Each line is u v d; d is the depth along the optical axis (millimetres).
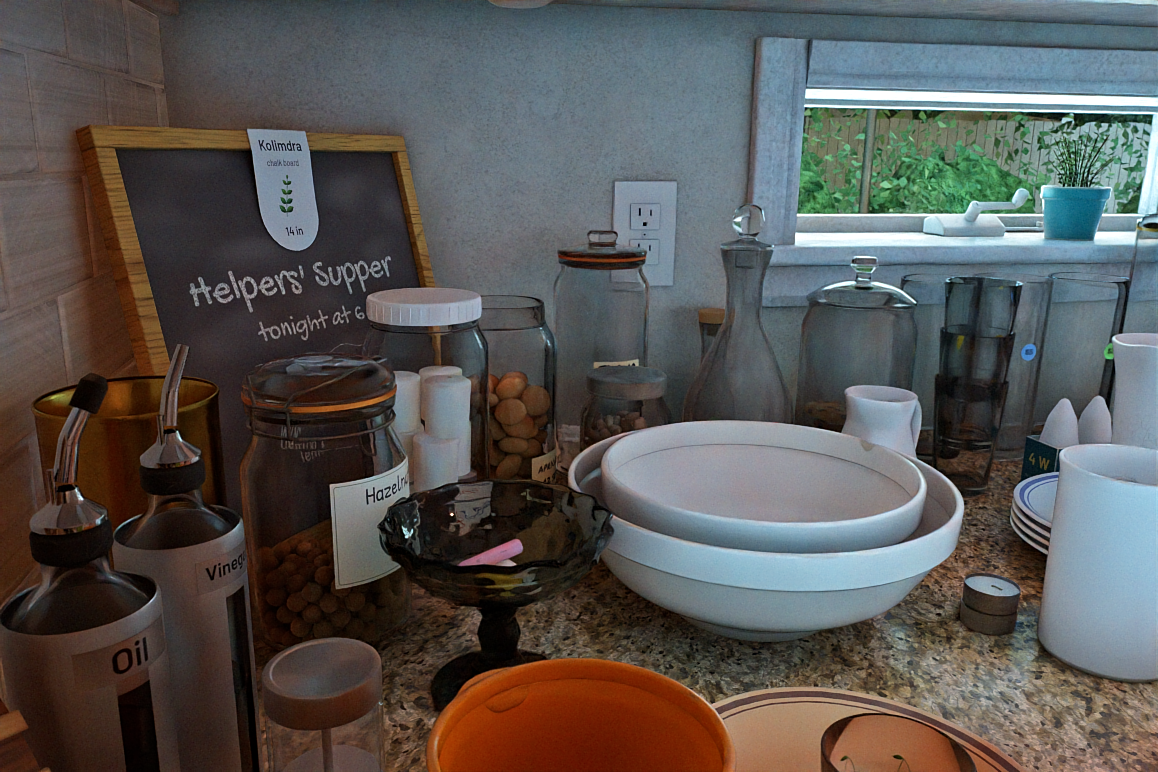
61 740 347
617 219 1017
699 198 1031
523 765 390
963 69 1032
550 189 1000
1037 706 574
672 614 684
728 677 602
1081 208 1129
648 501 606
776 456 783
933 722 518
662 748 380
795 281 1059
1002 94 1071
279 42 919
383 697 576
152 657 363
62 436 348
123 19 785
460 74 956
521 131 980
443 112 962
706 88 1002
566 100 980
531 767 392
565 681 393
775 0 919
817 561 545
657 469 764
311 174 834
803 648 639
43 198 599
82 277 665
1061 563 616
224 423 731
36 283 583
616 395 810
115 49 759
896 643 646
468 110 966
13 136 558
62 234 629
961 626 671
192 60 910
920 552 569
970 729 550
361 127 952
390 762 514
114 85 751
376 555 607
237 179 767
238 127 932
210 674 431
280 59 923
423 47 943
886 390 871
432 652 628
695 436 785
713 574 559
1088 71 1058
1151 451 635
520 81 967
